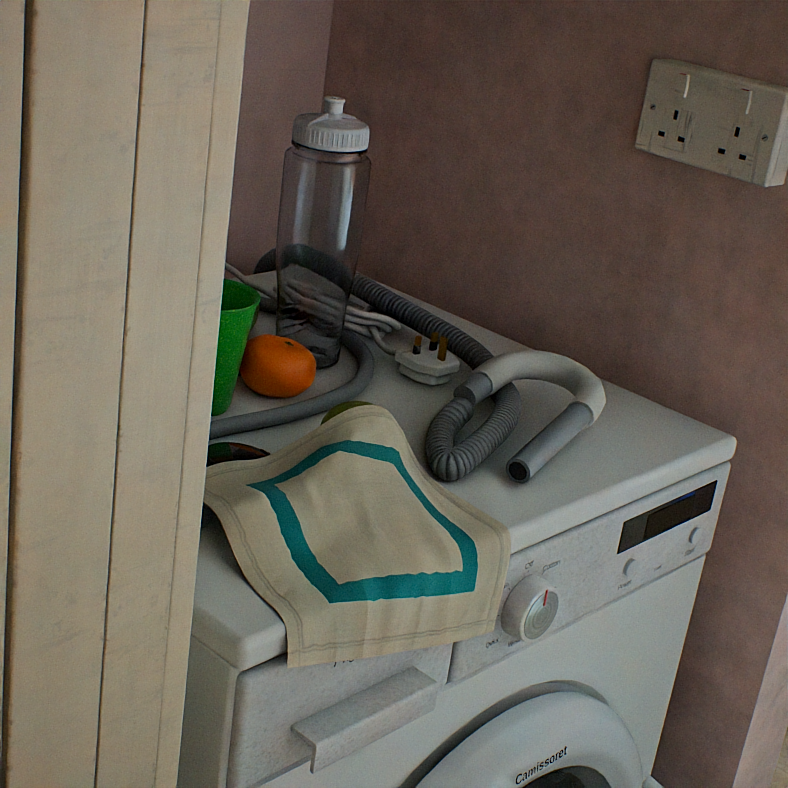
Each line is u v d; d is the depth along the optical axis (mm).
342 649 916
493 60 1472
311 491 995
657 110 1301
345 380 1283
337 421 1073
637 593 1252
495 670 1112
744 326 1320
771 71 1251
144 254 644
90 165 604
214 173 658
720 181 1309
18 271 604
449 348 1353
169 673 766
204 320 688
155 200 637
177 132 632
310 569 947
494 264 1524
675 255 1359
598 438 1234
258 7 1544
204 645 890
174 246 656
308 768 967
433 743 1082
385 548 982
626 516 1172
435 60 1529
